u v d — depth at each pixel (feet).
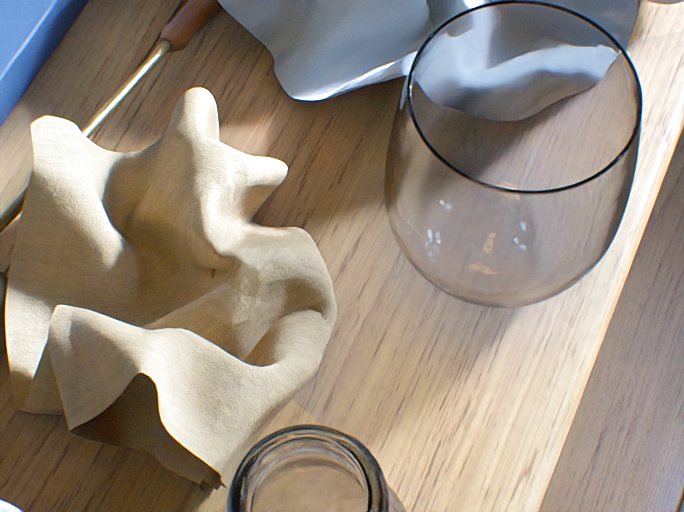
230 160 1.355
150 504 1.318
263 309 1.345
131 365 1.140
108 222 1.361
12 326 1.346
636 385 4.405
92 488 1.329
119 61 1.614
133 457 1.345
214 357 1.231
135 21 1.647
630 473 4.246
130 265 1.385
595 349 1.403
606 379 4.420
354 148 1.537
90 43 1.630
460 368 1.387
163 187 1.386
